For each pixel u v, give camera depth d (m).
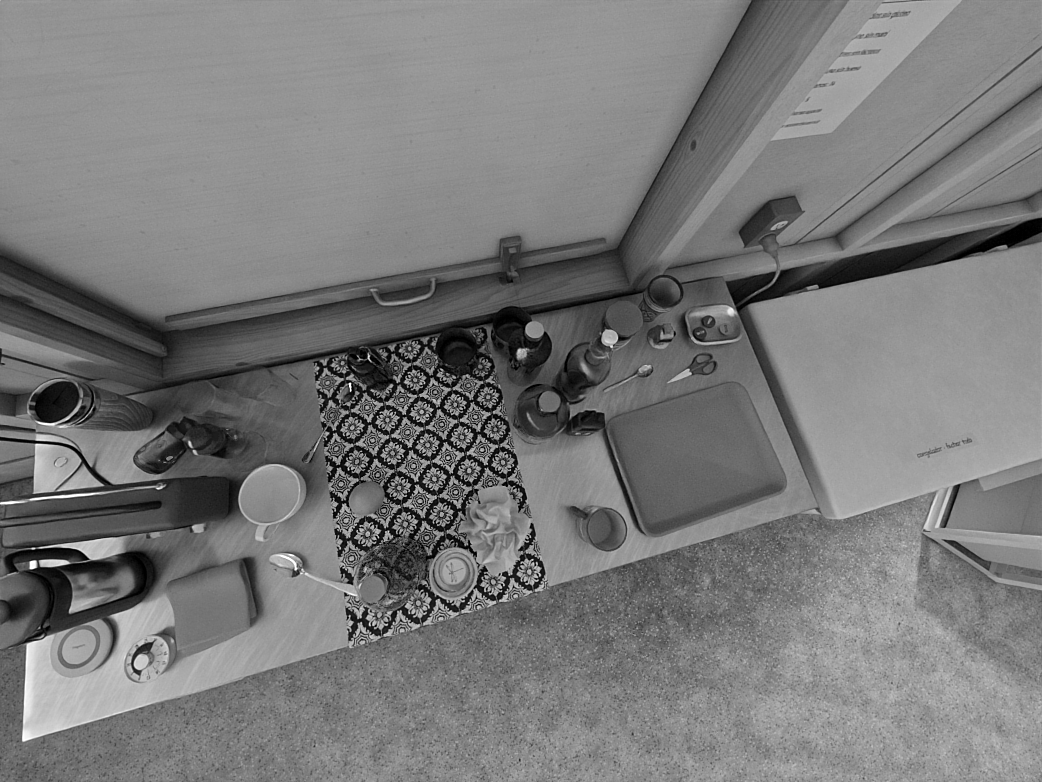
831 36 0.444
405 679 1.509
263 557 0.780
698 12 0.474
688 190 0.670
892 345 1.053
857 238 1.057
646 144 0.660
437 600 0.781
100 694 0.705
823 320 1.058
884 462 0.967
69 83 0.391
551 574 0.810
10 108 0.399
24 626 0.565
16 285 0.552
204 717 1.435
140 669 0.692
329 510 0.811
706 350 0.966
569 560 0.819
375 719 1.470
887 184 0.904
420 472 0.843
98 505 0.647
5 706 1.402
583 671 1.559
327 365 0.888
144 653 0.699
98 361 0.697
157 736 1.411
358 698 1.483
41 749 1.378
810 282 1.473
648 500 0.860
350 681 1.495
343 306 0.886
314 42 0.408
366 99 0.477
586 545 0.829
